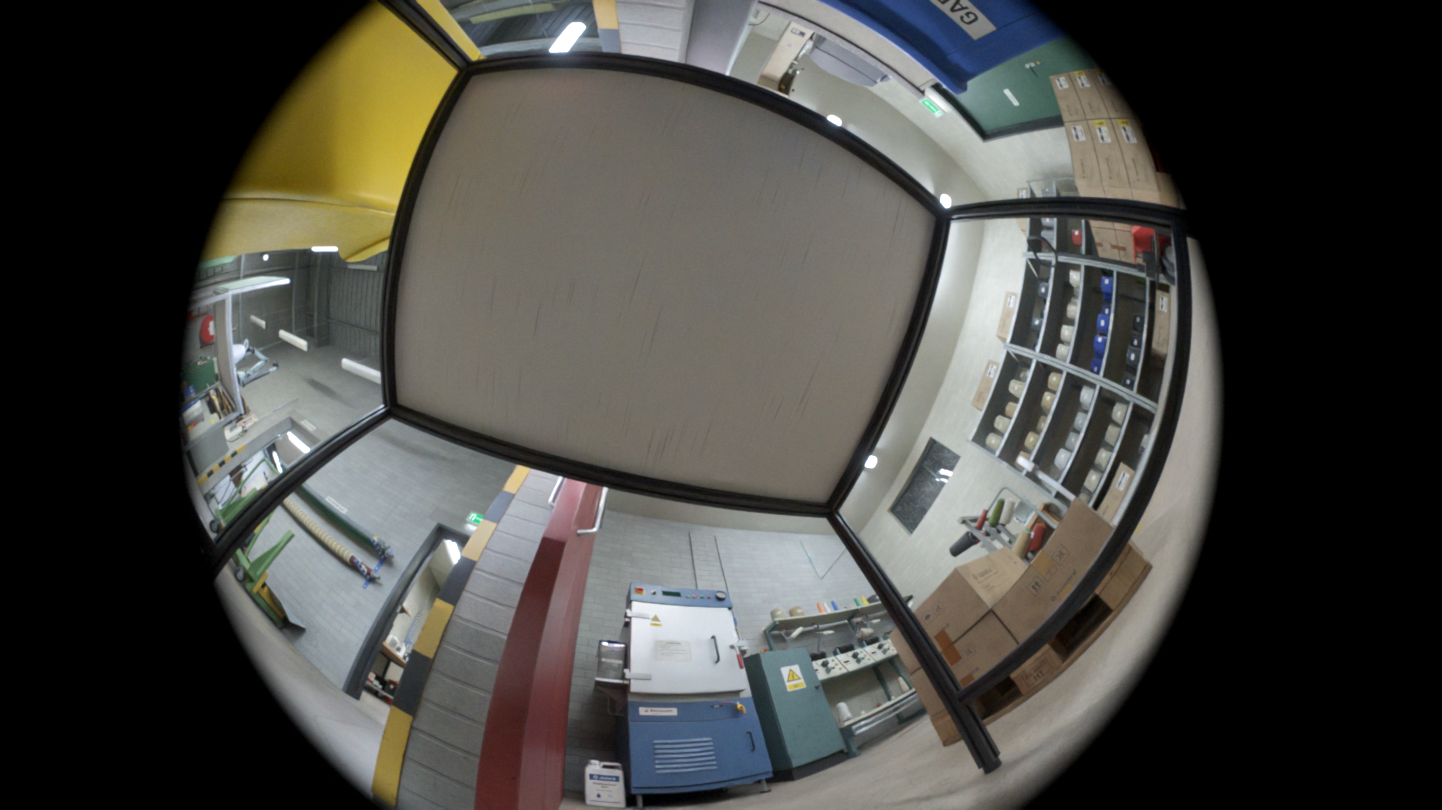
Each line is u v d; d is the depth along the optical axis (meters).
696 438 0.665
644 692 0.988
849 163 0.473
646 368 0.593
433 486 2.420
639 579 2.566
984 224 2.596
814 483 0.766
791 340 0.611
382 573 1.214
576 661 1.536
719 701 1.055
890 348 0.650
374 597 0.983
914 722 0.853
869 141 2.154
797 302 0.583
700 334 0.583
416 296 0.447
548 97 0.339
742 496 0.728
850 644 1.838
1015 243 2.105
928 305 0.589
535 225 0.455
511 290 0.494
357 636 0.592
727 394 0.637
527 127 0.363
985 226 2.585
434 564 3.535
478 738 0.159
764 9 0.274
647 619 1.451
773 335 0.602
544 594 0.433
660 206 0.481
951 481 2.942
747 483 0.731
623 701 1.036
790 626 2.257
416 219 0.378
